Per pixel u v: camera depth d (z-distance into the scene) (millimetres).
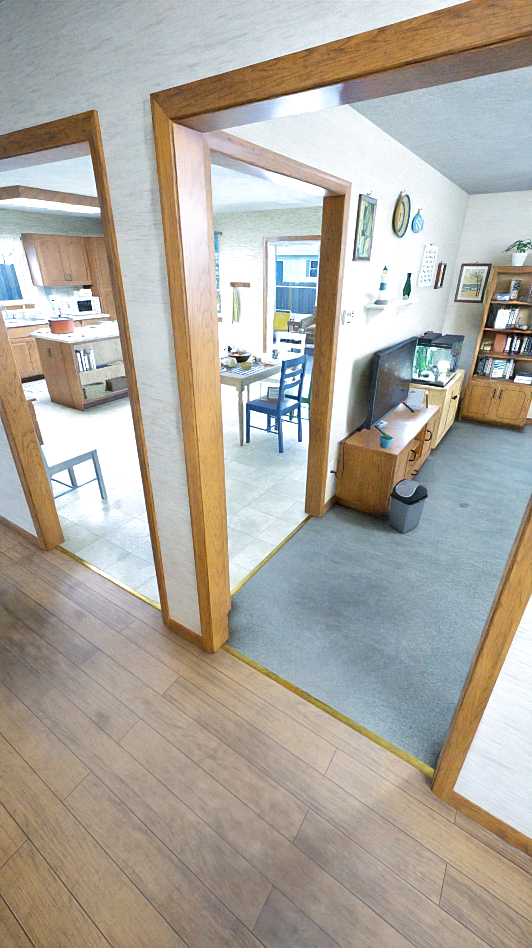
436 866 1322
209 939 1178
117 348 5701
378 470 2969
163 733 1682
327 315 2473
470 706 1252
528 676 1116
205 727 1704
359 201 2323
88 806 1458
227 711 1765
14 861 1327
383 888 1275
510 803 1323
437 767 1486
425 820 1429
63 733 1681
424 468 3890
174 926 1200
